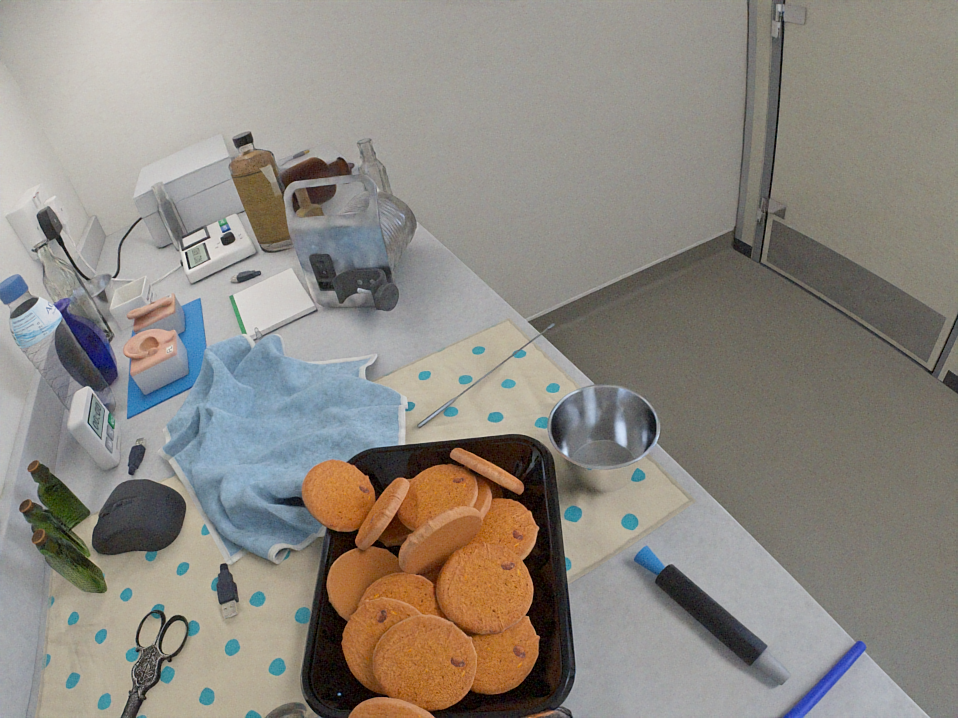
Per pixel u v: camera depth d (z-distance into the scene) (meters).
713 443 1.537
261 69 1.086
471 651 0.303
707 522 0.395
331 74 1.171
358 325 0.650
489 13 1.252
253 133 1.162
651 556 0.369
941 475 1.286
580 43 1.414
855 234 1.657
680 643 0.331
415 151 1.387
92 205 1.050
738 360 1.768
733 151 1.947
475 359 0.572
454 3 1.198
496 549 0.352
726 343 1.837
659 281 2.142
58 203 0.760
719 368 1.755
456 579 0.334
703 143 1.850
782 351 1.766
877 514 1.255
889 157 1.399
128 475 0.518
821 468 1.402
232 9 0.976
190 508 0.474
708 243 2.171
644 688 0.313
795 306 1.929
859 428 1.473
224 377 0.540
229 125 1.123
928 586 1.073
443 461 0.454
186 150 1.043
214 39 0.995
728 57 1.675
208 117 1.088
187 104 1.047
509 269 1.759
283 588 0.403
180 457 0.504
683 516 0.403
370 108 1.265
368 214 0.590
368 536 0.369
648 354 1.855
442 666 0.299
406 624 0.305
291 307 0.689
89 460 0.543
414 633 0.302
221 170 0.929
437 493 0.389
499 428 0.497
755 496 1.383
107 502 0.458
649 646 0.334
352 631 0.321
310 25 1.079
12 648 0.345
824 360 1.702
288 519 0.419
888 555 1.163
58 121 0.915
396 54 1.214
